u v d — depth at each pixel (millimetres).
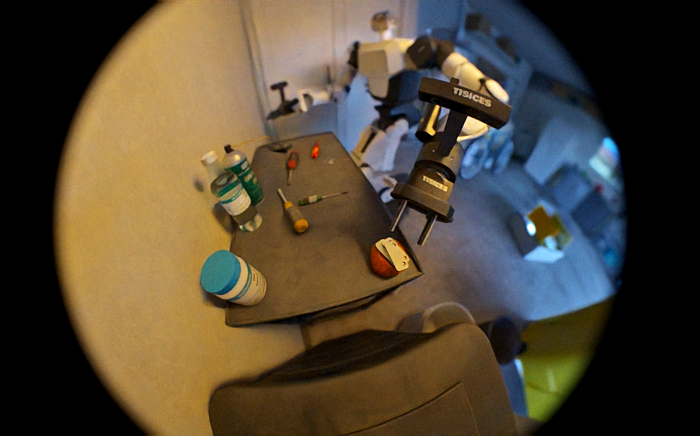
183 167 196
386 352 195
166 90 118
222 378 141
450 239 1166
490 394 72
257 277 236
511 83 1529
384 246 272
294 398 102
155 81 87
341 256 304
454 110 143
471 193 1555
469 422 55
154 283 107
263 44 543
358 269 286
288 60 683
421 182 237
